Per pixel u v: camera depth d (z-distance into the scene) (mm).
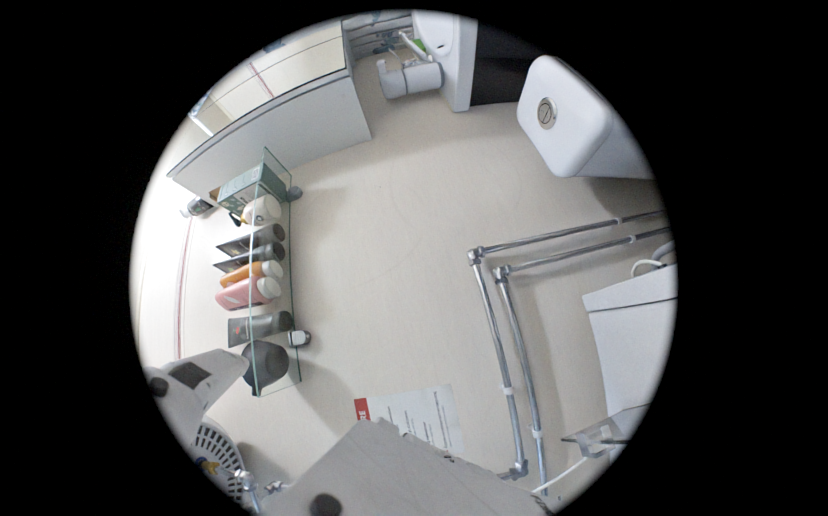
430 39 474
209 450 294
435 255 428
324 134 478
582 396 318
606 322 240
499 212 428
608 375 239
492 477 73
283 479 363
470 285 403
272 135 431
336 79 353
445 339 388
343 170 521
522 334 367
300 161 541
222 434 340
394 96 518
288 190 508
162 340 516
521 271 393
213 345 469
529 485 294
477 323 385
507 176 445
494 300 389
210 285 516
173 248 604
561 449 301
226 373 53
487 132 484
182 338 496
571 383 329
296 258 480
